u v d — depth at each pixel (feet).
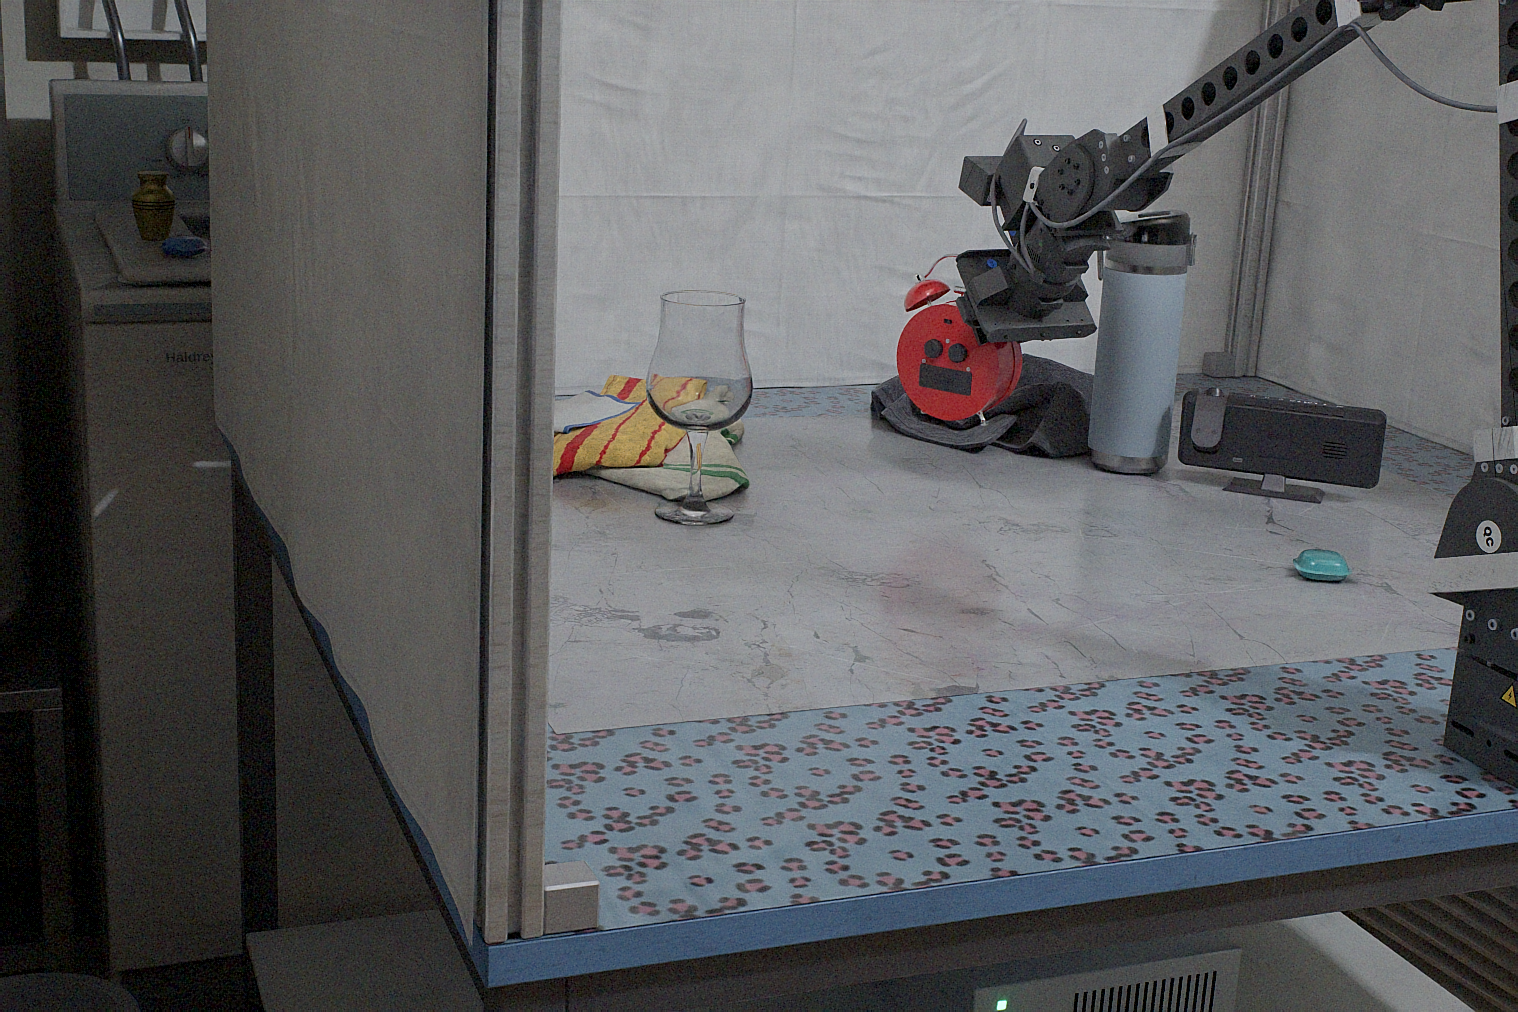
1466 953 7.953
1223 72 4.944
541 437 3.095
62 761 7.790
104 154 8.615
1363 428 6.147
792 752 4.144
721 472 6.065
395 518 3.753
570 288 7.123
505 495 3.099
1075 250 5.570
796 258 7.403
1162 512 6.060
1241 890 3.887
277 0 4.875
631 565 5.307
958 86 7.427
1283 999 7.051
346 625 4.375
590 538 5.525
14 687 7.694
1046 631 4.948
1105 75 7.636
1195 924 3.869
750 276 7.354
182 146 8.653
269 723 6.985
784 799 3.915
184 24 8.925
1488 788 4.132
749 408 7.153
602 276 7.159
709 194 7.203
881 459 6.523
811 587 5.198
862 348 7.596
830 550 5.522
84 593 7.776
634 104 7.027
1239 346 8.055
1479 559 4.182
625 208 7.119
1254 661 4.807
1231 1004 6.726
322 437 4.583
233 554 6.883
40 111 9.059
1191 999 6.657
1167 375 6.395
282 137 4.929
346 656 4.395
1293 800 4.026
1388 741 4.357
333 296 4.256
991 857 3.709
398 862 7.842
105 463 7.026
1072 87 7.604
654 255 7.201
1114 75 7.649
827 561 5.422
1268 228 7.953
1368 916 8.434
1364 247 7.460
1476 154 6.877
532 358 3.060
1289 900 3.938
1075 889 3.701
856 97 7.301
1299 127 7.803
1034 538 5.727
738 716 4.315
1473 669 4.242
